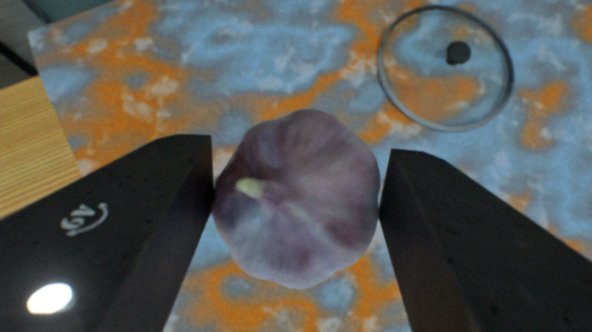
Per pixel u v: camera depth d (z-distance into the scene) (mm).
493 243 75
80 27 423
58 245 66
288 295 362
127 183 85
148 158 96
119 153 382
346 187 103
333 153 105
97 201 78
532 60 445
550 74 443
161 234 74
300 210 99
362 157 109
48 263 62
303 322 357
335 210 101
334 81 419
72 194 80
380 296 368
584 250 395
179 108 398
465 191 93
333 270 112
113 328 56
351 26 438
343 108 412
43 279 59
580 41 457
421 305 79
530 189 407
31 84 395
